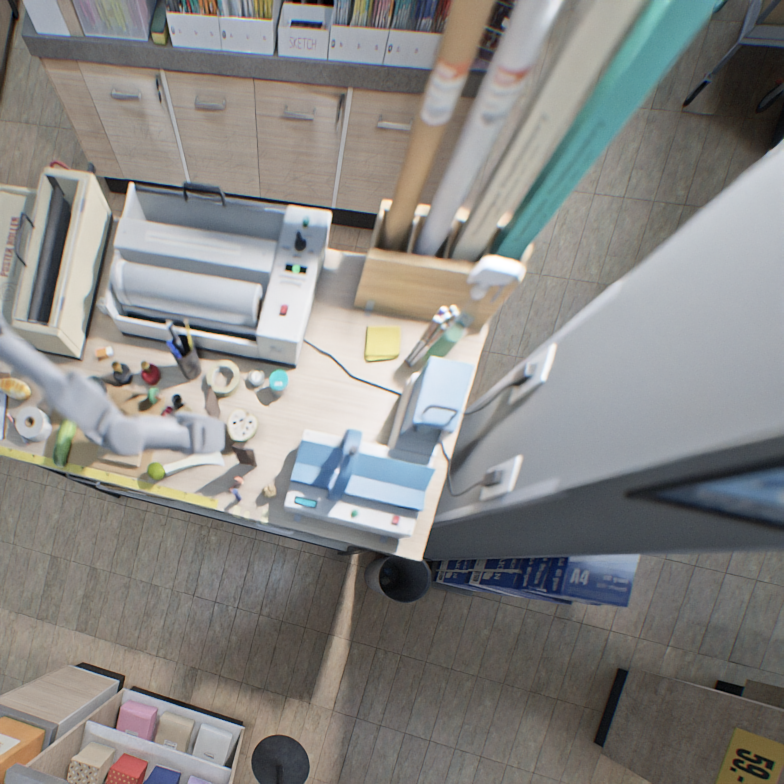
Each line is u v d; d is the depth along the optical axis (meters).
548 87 0.419
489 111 0.451
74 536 1.863
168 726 1.630
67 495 1.861
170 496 0.858
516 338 1.558
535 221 0.560
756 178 0.326
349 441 0.612
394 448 0.722
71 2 1.122
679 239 0.390
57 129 1.804
